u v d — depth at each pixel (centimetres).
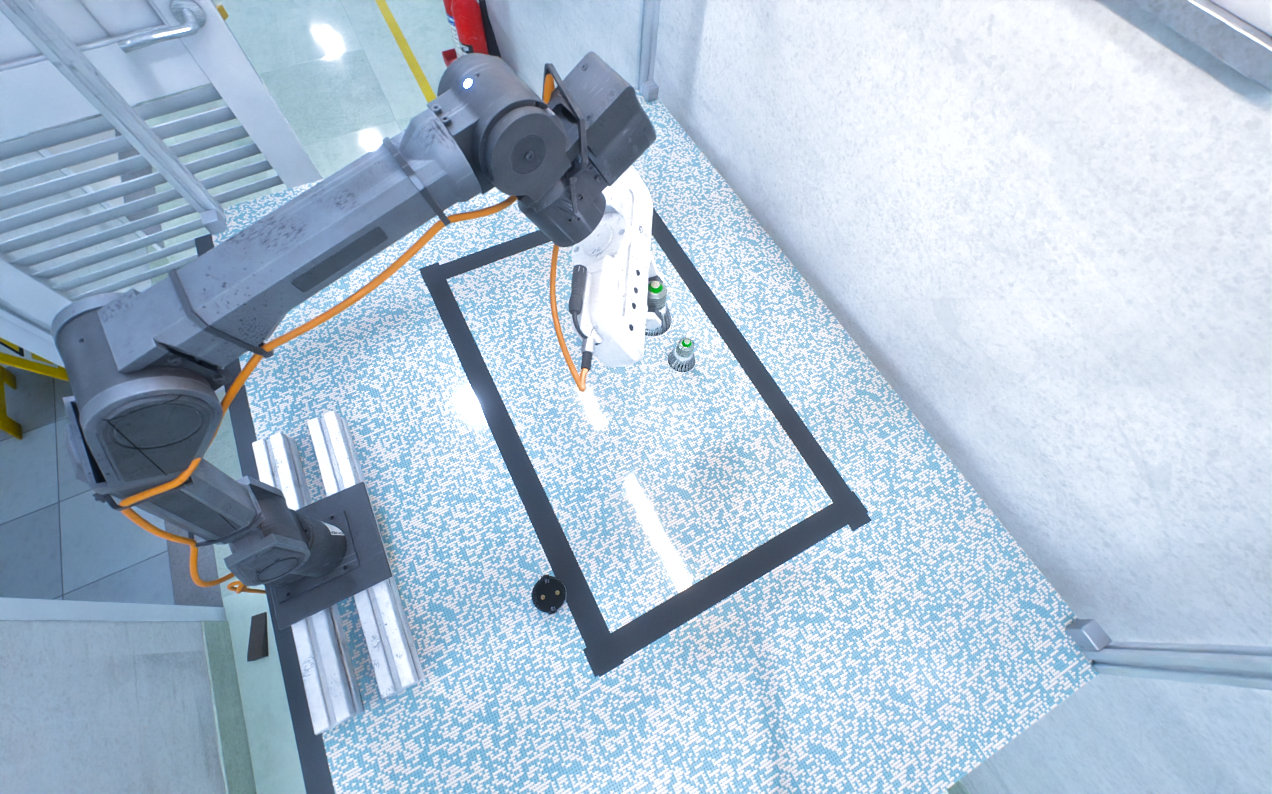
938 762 60.0
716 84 100.0
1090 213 52.8
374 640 60.0
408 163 29.5
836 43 72.0
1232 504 51.8
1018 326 64.6
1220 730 61.9
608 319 40.6
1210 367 49.0
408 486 72.0
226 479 43.3
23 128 92.3
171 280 28.3
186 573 144.9
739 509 72.2
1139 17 43.9
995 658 65.0
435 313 84.7
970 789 119.7
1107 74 47.3
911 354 82.5
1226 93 41.2
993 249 63.5
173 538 40.0
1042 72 51.7
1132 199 49.3
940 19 58.4
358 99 234.3
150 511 37.0
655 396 79.4
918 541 71.1
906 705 62.4
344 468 68.8
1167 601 61.5
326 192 29.4
